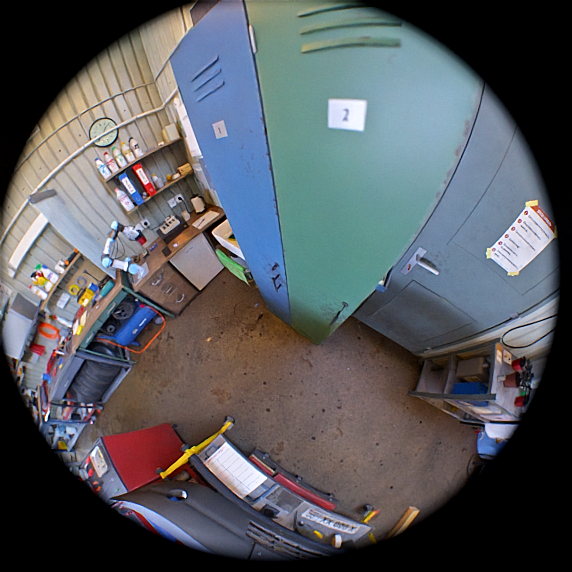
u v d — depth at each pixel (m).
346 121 0.132
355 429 0.826
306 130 0.175
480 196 0.215
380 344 1.217
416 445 0.561
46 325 0.482
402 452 0.569
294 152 0.219
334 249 0.337
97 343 1.086
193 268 1.573
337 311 0.547
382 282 0.431
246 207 0.447
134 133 0.712
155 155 0.998
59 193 0.413
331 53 0.065
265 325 1.508
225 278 1.926
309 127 0.168
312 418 0.952
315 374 1.175
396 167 0.138
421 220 0.159
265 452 0.791
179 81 0.167
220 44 0.081
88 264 0.873
